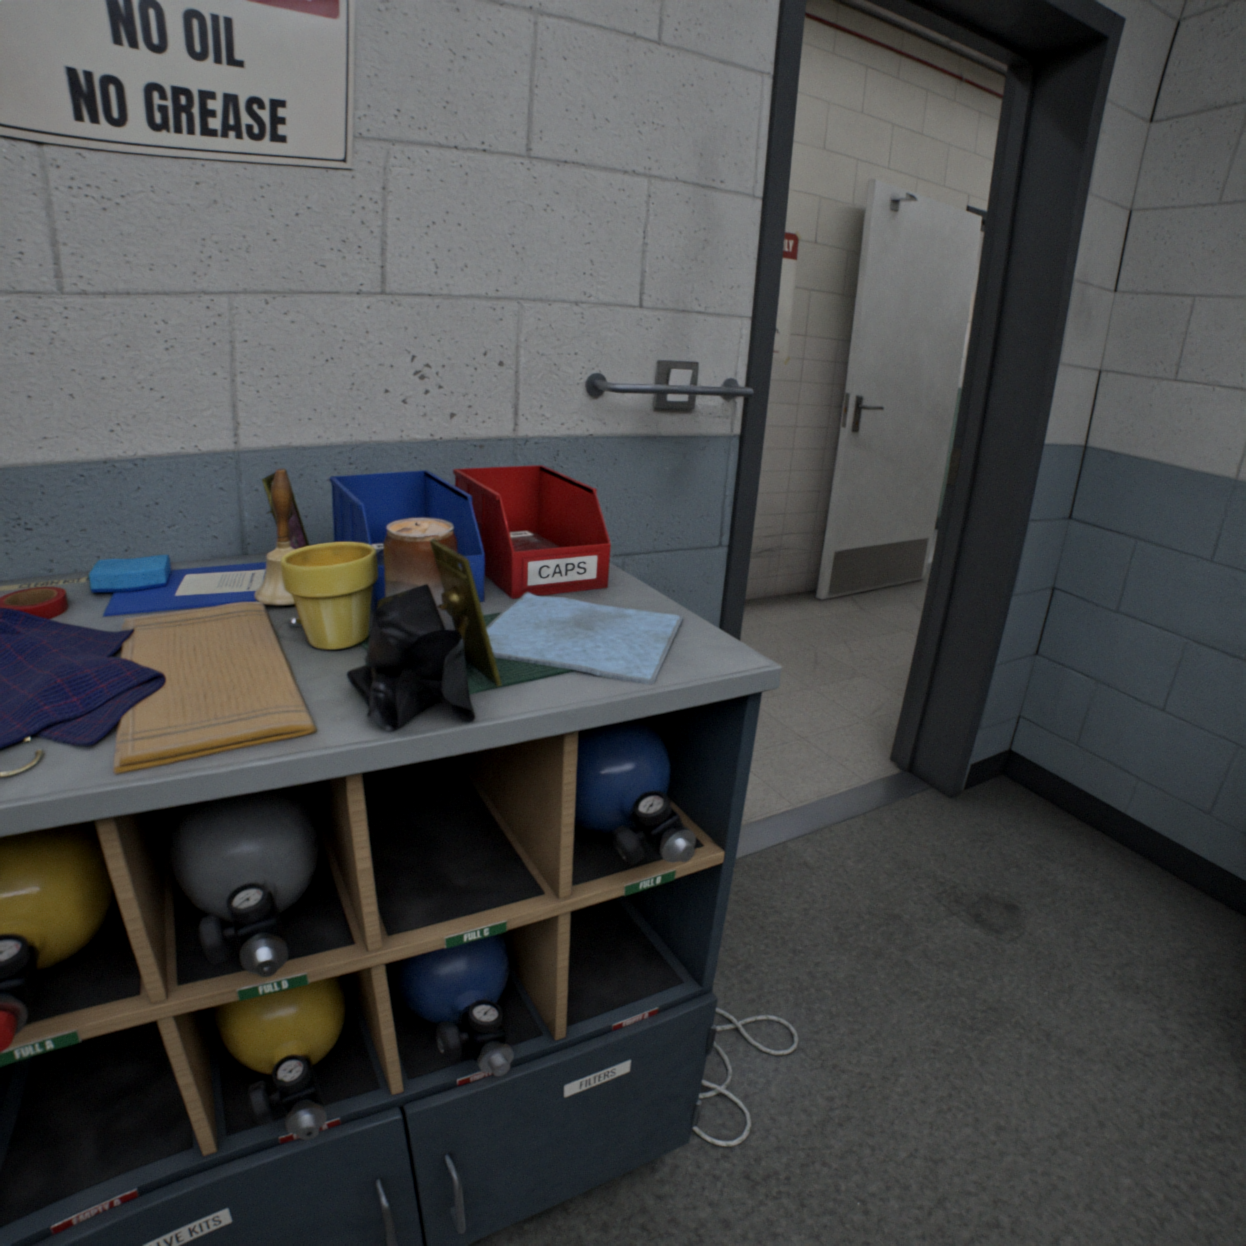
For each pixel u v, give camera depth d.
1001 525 2.072
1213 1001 1.548
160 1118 0.753
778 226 1.342
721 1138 1.247
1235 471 1.739
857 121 3.330
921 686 2.383
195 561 1.061
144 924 0.610
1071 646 2.220
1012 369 1.965
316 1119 0.709
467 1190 0.922
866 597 4.179
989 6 1.505
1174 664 1.936
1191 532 1.856
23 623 0.794
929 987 1.602
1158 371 1.871
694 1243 1.067
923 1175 1.181
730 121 1.235
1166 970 1.636
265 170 0.937
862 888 1.926
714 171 1.257
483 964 0.890
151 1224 0.691
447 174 1.056
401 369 1.131
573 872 0.882
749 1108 1.309
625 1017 0.971
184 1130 0.744
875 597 4.191
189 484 1.034
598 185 1.172
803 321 3.581
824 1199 1.141
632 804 0.871
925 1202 1.136
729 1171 1.187
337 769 0.633
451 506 1.035
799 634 3.594
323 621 0.787
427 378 1.155
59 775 0.545
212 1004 0.662
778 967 1.658
